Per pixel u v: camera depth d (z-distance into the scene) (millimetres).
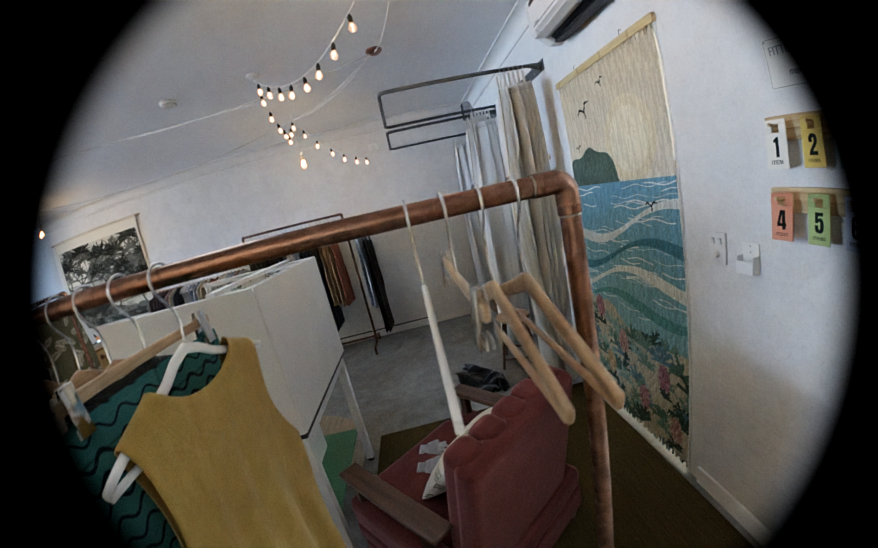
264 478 526
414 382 3263
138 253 4140
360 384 3467
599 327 2294
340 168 4260
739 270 1101
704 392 1442
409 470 1574
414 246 444
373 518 1329
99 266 4106
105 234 4038
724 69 973
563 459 1421
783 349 1012
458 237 4590
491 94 3325
